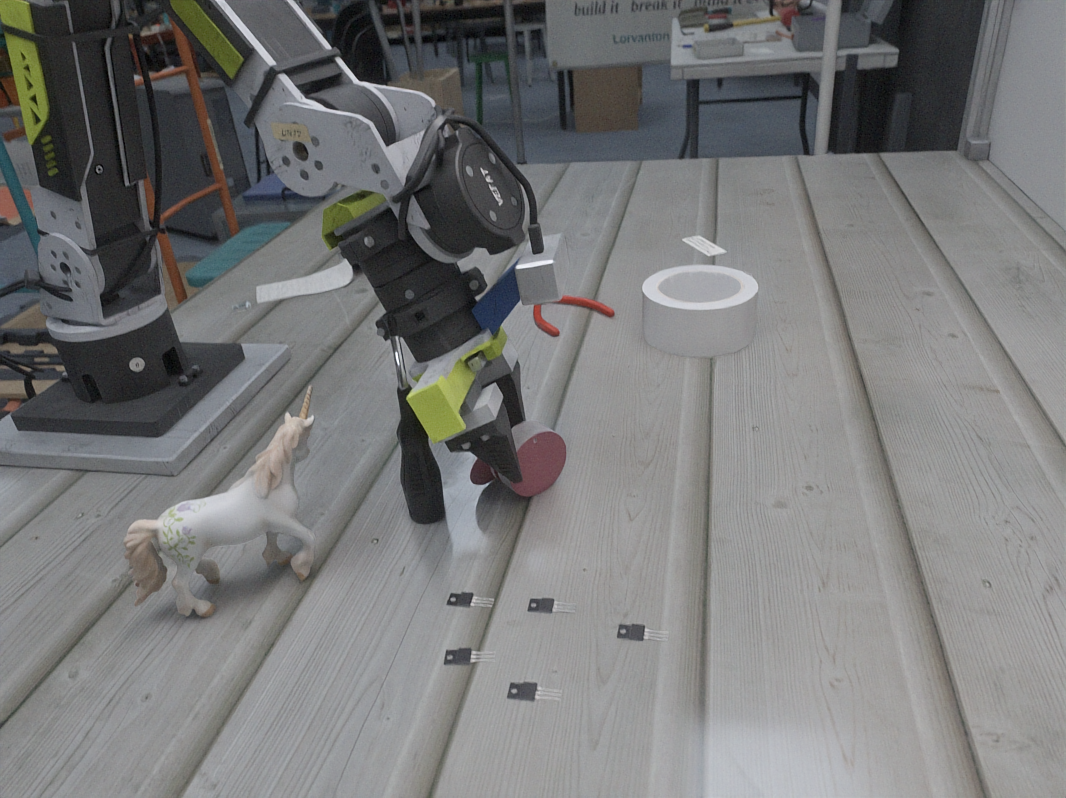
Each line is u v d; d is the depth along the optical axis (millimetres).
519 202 488
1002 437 587
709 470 581
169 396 683
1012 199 1029
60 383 722
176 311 932
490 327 523
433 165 461
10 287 645
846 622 448
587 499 563
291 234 1152
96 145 585
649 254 967
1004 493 533
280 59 469
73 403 686
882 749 380
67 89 543
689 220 1063
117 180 613
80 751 416
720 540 515
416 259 498
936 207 1027
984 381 656
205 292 978
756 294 731
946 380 662
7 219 4088
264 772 396
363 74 3689
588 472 591
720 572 490
